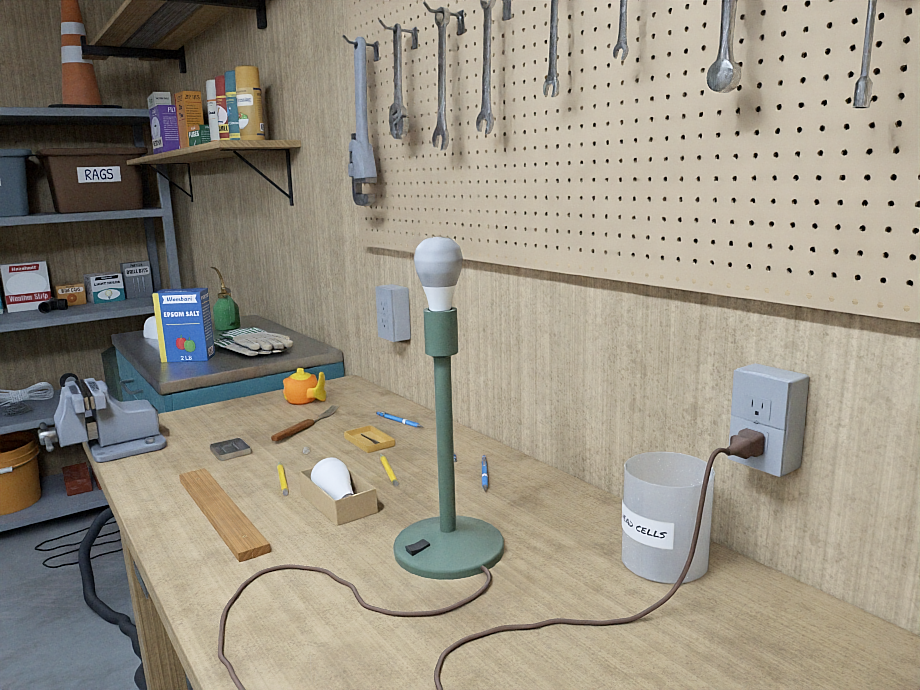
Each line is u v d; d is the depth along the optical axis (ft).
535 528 3.229
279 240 6.908
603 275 3.293
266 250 7.263
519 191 3.696
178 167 9.731
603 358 3.480
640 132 2.981
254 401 5.225
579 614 2.582
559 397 3.802
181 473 3.948
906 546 2.394
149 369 5.583
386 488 3.693
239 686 2.224
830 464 2.584
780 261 2.548
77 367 10.423
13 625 7.331
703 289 2.845
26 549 8.914
